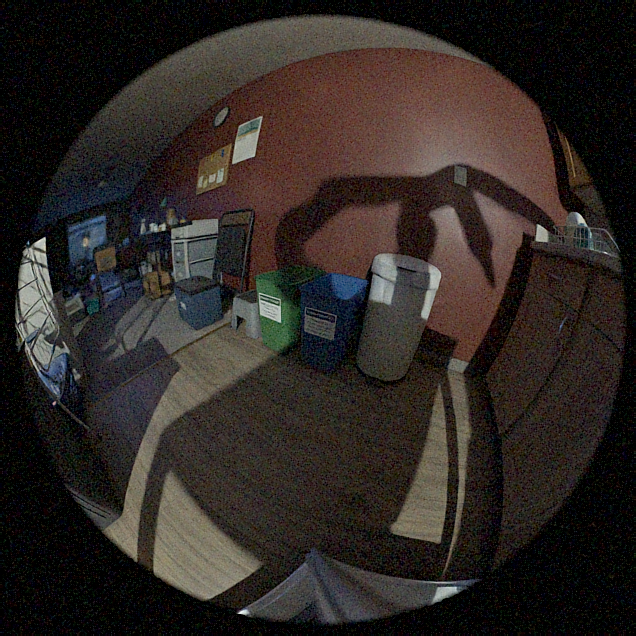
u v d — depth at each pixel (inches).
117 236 139.77
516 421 15.58
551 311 13.26
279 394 32.23
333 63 16.93
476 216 26.43
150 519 6.16
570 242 9.64
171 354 35.90
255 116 35.03
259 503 14.73
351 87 21.77
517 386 18.56
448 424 26.48
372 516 13.91
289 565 7.29
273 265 54.78
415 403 31.77
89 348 26.98
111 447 11.66
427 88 14.32
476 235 28.11
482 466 16.86
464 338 37.23
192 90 19.71
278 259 53.16
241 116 36.29
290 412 29.01
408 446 23.55
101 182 37.80
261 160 42.13
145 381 26.90
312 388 34.44
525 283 24.81
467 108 13.01
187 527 8.18
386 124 25.37
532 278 19.11
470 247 29.83
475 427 24.61
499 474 13.98
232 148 43.73
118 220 130.80
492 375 28.52
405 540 9.77
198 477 15.50
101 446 10.32
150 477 11.93
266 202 47.45
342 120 28.62
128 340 36.16
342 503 15.89
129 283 81.14
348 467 20.87
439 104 16.20
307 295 32.71
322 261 47.37
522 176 15.13
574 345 7.55
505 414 18.97
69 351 14.12
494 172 19.28
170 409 23.77
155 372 29.92
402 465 20.62
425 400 32.33
